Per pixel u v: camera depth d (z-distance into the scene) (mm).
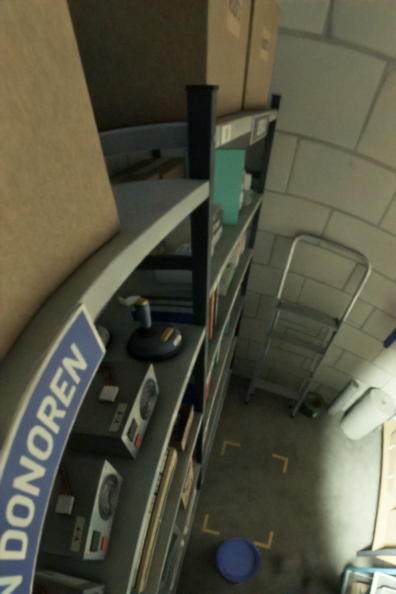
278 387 1508
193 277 234
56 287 71
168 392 381
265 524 1847
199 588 1900
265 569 1878
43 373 86
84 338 98
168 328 328
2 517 100
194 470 1223
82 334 95
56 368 93
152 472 396
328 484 1805
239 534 1858
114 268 78
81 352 104
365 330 816
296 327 1031
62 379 102
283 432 1774
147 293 296
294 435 1773
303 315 832
